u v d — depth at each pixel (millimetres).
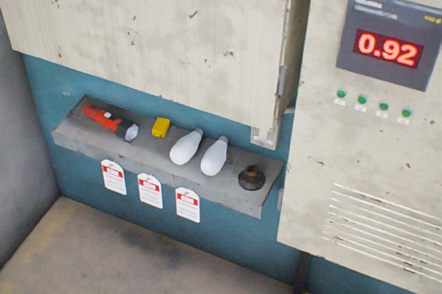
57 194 2391
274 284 2156
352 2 978
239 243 2110
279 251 2039
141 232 2303
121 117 1845
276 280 2167
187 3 1194
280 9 1112
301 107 1197
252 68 1237
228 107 1344
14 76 1908
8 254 2198
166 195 2100
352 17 996
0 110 1896
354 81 1100
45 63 1887
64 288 2136
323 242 1461
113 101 1872
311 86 1150
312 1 1025
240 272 2188
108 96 1866
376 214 1309
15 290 2128
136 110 1854
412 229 1298
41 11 1391
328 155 1255
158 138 1786
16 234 2206
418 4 940
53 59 1491
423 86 1028
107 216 2352
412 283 1423
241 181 1659
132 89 1795
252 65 1232
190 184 1674
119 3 1271
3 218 2097
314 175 1314
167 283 2154
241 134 1726
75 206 2384
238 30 1186
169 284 2151
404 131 1129
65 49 1446
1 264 2176
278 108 1315
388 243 1356
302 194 1374
